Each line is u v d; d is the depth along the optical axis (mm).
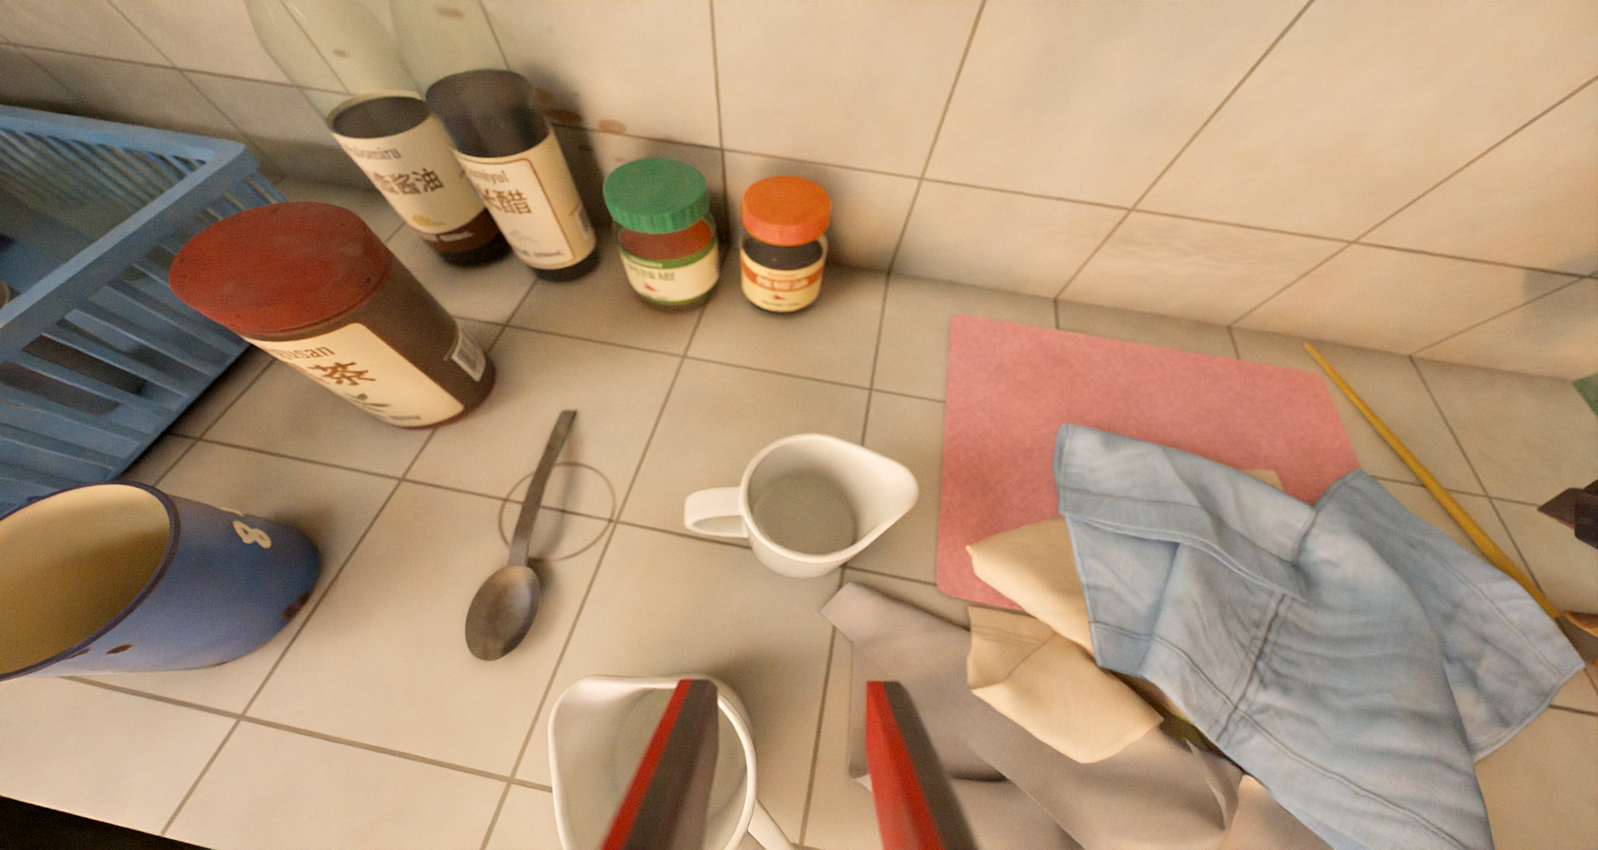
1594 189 279
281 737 250
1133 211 344
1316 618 284
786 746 257
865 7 267
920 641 277
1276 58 253
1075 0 248
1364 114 268
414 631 277
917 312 417
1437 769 218
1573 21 222
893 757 83
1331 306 385
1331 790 230
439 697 262
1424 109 261
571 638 279
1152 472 323
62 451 277
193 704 256
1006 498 330
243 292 223
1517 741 271
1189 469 321
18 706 252
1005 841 223
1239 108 276
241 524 256
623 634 281
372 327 257
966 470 340
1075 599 280
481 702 261
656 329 396
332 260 235
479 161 307
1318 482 346
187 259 232
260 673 264
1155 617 280
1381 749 229
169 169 352
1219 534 292
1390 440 366
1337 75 255
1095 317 422
